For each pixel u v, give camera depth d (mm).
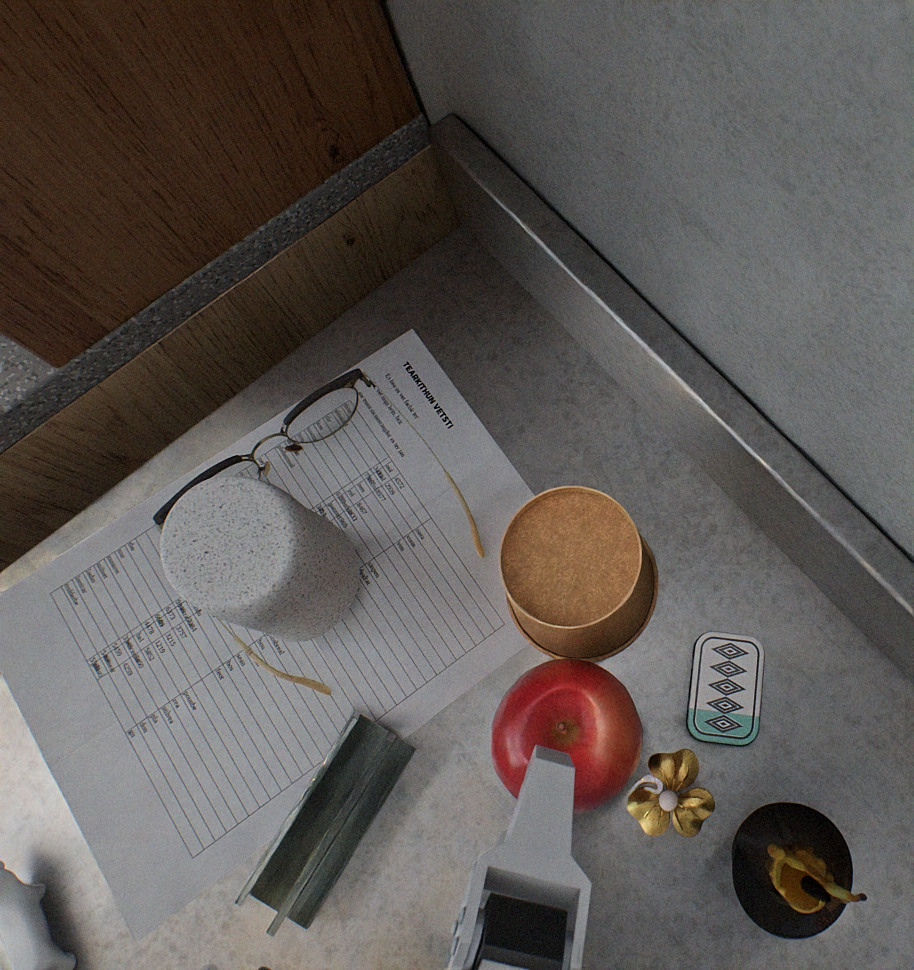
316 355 583
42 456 549
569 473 561
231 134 481
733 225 357
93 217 456
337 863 480
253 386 575
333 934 472
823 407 410
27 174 415
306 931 472
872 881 488
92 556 535
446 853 487
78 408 542
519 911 317
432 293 601
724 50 281
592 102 380
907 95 232
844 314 336
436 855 486
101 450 583
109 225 466
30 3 364
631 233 448
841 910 430
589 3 326
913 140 242
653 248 439
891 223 275
